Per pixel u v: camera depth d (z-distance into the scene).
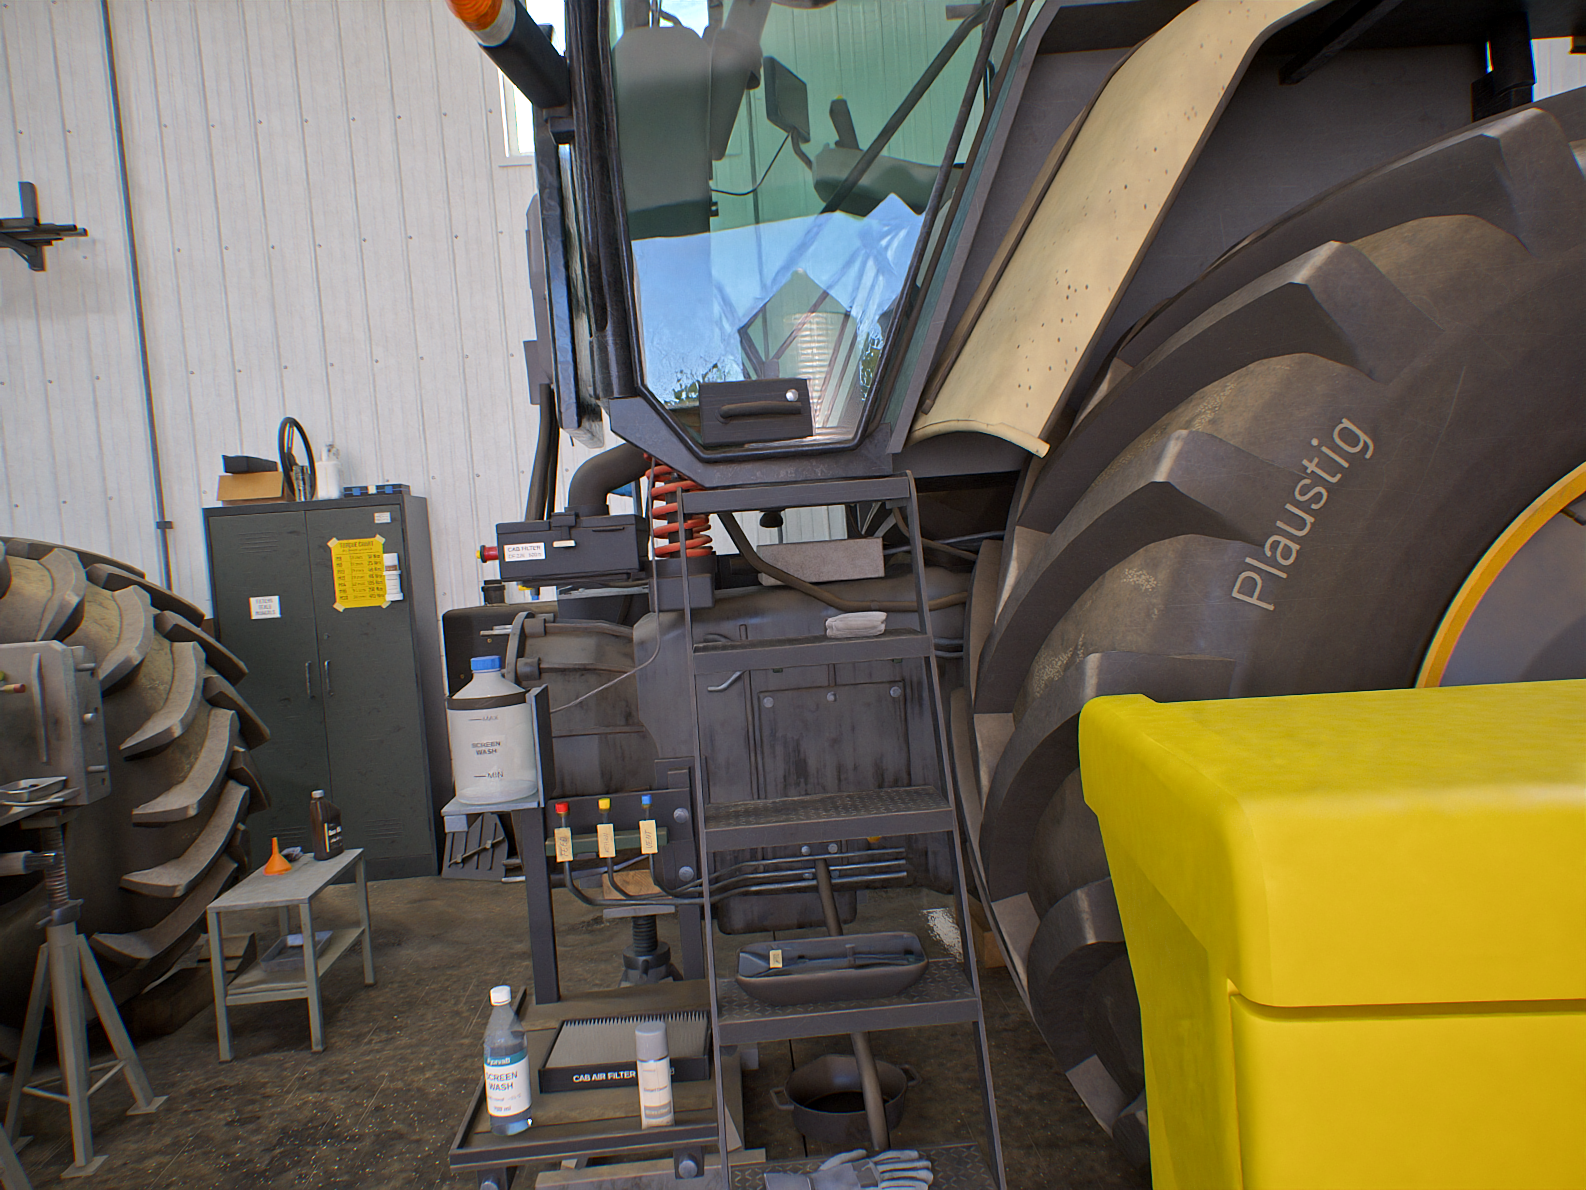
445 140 5.967
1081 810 1.725
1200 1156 1.039
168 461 5.962
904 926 4.456
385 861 5.651
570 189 2.846
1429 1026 0.784
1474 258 1.586
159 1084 3.567
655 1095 2.003
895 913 4.613
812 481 2.248
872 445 2.215
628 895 2.581
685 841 2.685
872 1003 1.756
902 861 2.755
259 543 5.536
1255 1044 0.805
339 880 5.642
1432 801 0.814
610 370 2.163
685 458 2.194
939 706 1.909
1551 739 0.969
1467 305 1.576
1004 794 1.840
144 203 5.892
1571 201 1.576
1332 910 0.786
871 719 2.738
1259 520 1.571
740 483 2.203
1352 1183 0.792
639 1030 2.014
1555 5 2.304
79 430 5.923
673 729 2.740
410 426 6.028
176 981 4.112
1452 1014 0.787
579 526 2.282
